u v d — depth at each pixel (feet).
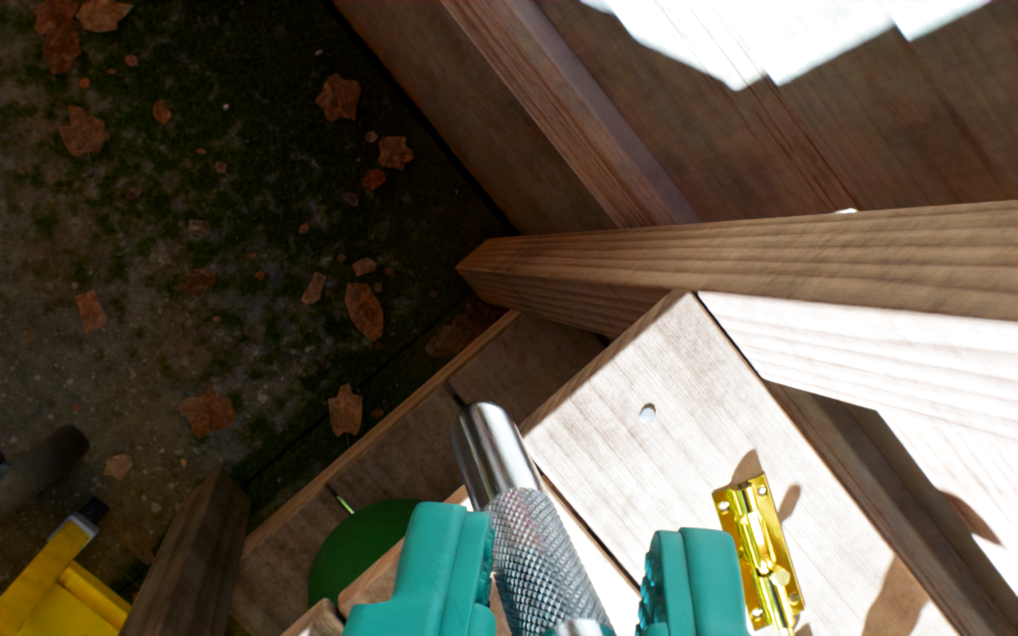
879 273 1.226
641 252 2.178
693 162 2.299
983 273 1.045
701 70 1.928
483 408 0.647
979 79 1.286
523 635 0.443
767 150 1.944
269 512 4.276
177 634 2.466
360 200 4.267
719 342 1.682
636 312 2.135
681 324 1.667
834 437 2.641
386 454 3.560
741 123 1.948
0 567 4.076
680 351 1.669
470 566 0.418
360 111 4.243
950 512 2.533
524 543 0.493
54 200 4.027
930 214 1.268
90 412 4.106
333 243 4.256
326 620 1.581
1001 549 1.715
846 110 1.606
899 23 1.326
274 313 4.226
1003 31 1.203
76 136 4.020
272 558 3.504
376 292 4.306
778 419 1.712
